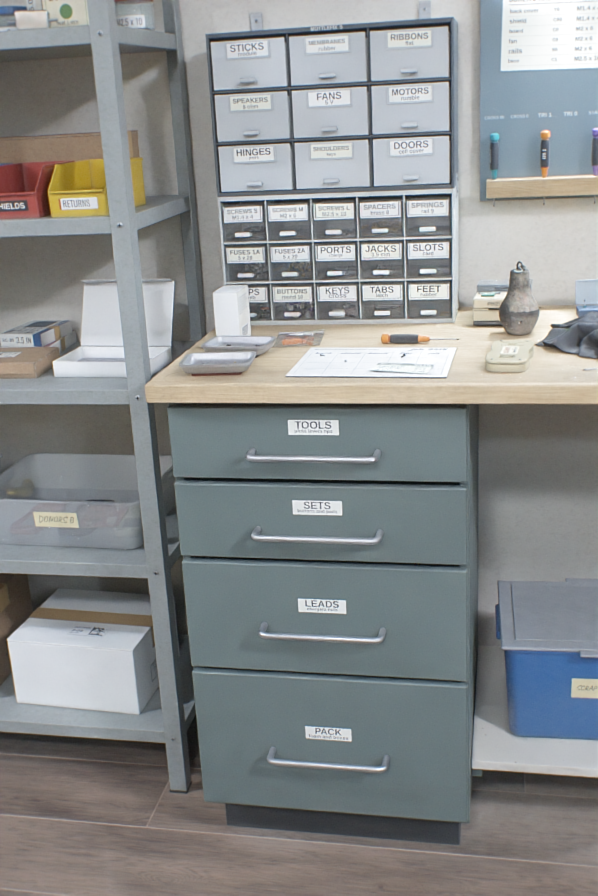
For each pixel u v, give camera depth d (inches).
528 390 59.87
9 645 84.72
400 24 71.02
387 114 72.98
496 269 81.23
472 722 76.82
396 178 74.24
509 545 88.29
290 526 66.81
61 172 72.05
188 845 76.94
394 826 75.91
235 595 69.19
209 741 73.32
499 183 76.75
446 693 68.49
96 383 74.89
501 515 87.57
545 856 73.86
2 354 79.75
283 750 72.36
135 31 69.91
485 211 80.01
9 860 76.43
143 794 82.94
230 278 80.41
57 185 71.47
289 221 82.79
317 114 73.89
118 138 67.15
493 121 77.18
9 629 90.65
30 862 76.10
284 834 77.53
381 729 70.31
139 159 75.10
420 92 72.09
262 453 65.58
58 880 74.16
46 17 66.66
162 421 90.81
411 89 72.14
